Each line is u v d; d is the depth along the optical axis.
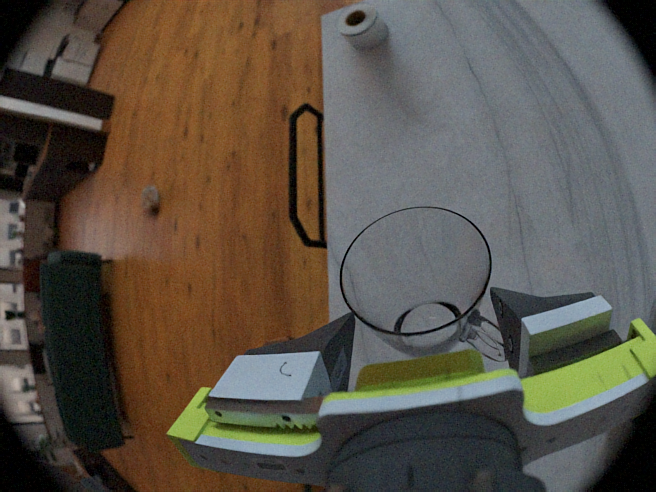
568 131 0.345
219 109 2.063
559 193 0.354
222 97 2.063
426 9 0.463
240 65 2.007
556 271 0.351
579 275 0.332
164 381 2.229
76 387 2.179
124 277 2.650
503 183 0.398
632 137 0.284
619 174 0.301
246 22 2.051
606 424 0.061
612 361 0.072
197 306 2.014
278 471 0.092
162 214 2.321
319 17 1.688
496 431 0.062
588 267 0.325
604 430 0.062
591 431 0.063
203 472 1.975
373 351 0.479
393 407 0.073
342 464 0.068
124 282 2.646
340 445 0.080
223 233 1.919
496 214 0.402
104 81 3.908
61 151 2.768
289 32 1.801
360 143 0.517
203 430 0.104
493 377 0.070
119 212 2.806
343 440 0.079
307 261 1.592
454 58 0.438
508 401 0.065
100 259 2.665
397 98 0.487
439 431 0.063
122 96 3.222
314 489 1.464
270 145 1.778
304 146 1.655
